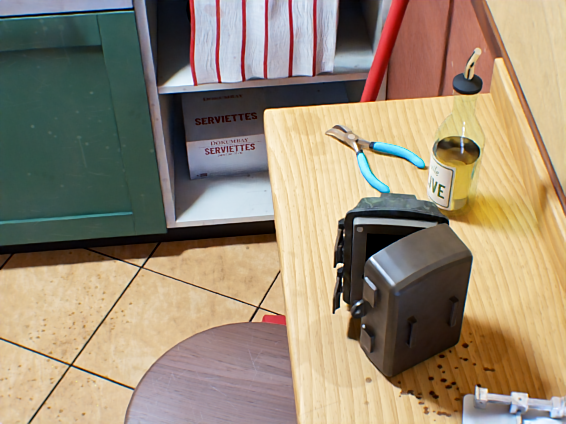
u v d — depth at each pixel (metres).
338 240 0.890
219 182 2.379
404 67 1.847
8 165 2.106
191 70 1.904
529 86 1.102
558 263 0.997
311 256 1.029
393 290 0.831
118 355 2.175
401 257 0.846
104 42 1.899
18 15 1.851
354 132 1.163
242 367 1.276
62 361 2.169
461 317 0.911
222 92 2.426
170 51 2.108
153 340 2.202
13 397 2.103
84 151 2.098
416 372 0.926
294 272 1.014
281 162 1.129
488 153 1.134
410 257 0.845
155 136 2.102
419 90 1.720
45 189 2.164
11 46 1.887
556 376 0.921
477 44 1.305
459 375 0.923
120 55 1.924
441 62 1.529
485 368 0.928
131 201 2.202
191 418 1.225
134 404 1.237
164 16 2.198
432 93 1.613
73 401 2.094
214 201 2.334
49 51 1.912
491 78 1.249
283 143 1.151
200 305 2.269
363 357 0.939
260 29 1.847
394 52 1.943
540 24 1.048
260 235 2.418
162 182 2.198
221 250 2.386
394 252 0.850
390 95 2.029
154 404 1.238
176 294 2.292
